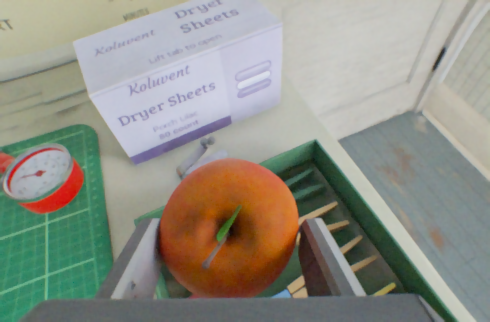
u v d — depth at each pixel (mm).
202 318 69
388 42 1072
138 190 303
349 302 75
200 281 116
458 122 1351
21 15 378
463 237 1174
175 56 255
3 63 397
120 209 293
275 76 321
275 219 118
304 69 1002
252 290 120
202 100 296
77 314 68
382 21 981
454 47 1213
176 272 120
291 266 253
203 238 120
